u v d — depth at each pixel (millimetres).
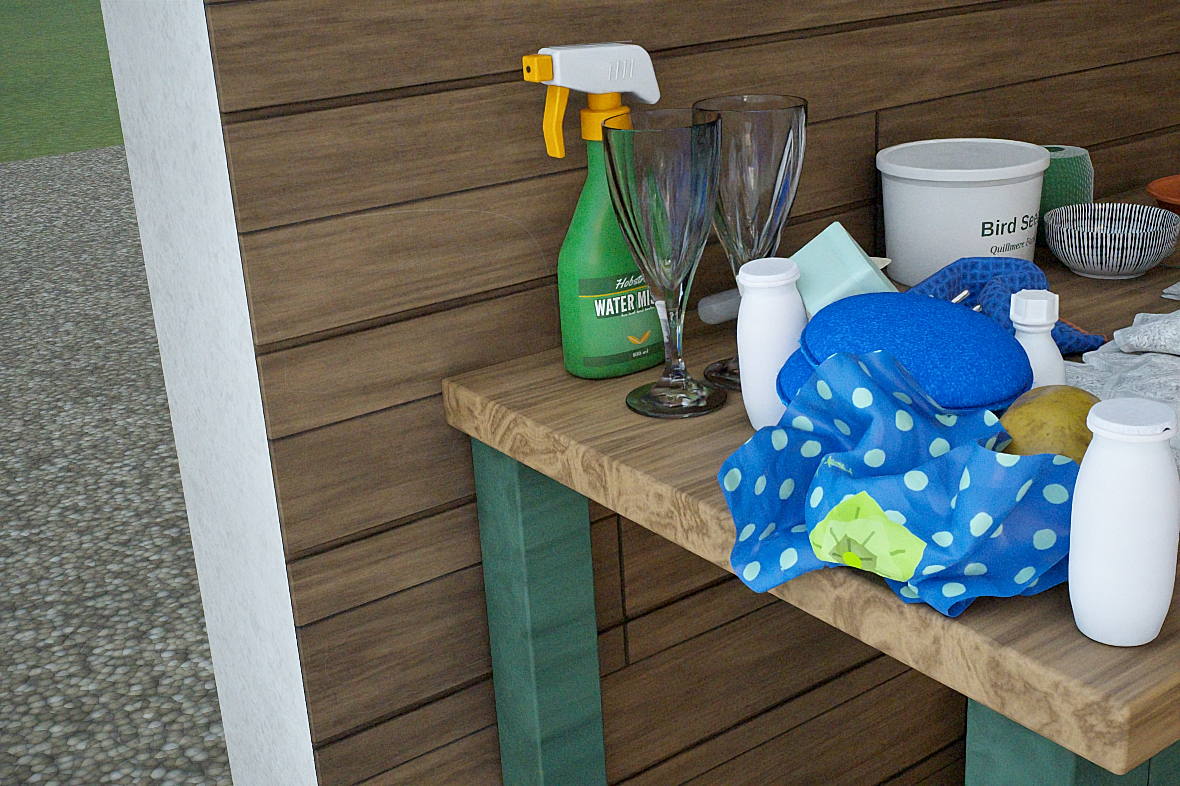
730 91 1094
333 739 1031
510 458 967
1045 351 795
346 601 1001
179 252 995
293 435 945
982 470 625
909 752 1444
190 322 1013
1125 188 1426
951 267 1010
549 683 1031
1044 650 616
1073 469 644
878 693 1390
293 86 886
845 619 702
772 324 833
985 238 1108
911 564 645
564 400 946
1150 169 1443
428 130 949
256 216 892
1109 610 605
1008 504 631
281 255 909
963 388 724
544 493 985
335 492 975
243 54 862
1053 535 663
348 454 973
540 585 1003
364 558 1001
